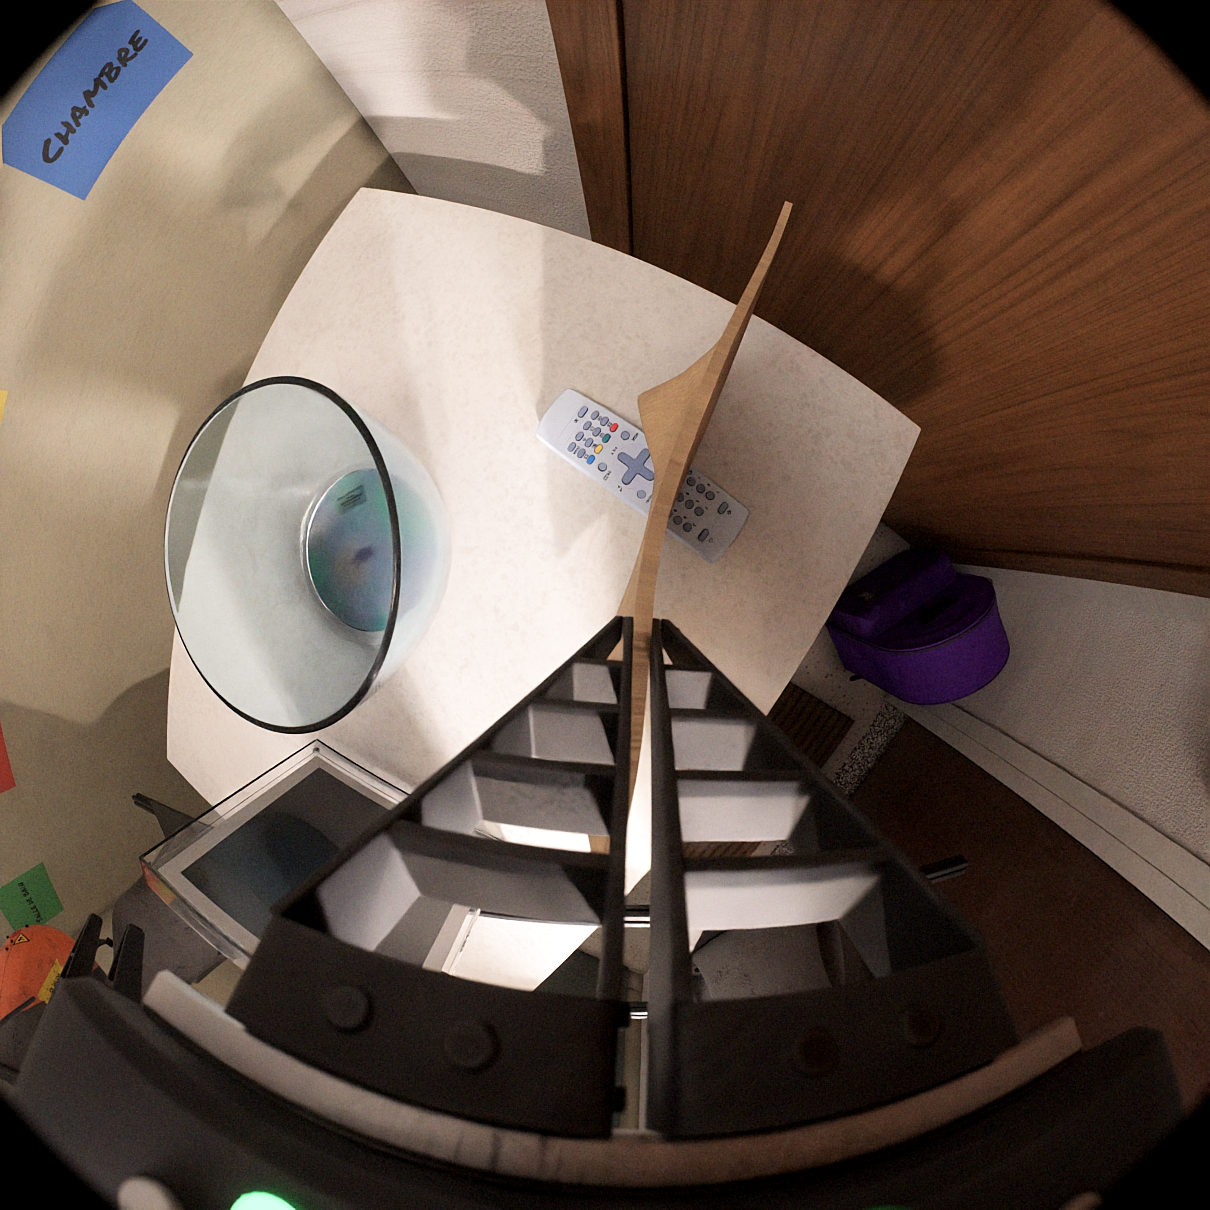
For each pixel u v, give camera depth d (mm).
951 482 614
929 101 120
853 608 915
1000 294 240
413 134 386
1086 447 298
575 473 363
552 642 384
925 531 879
